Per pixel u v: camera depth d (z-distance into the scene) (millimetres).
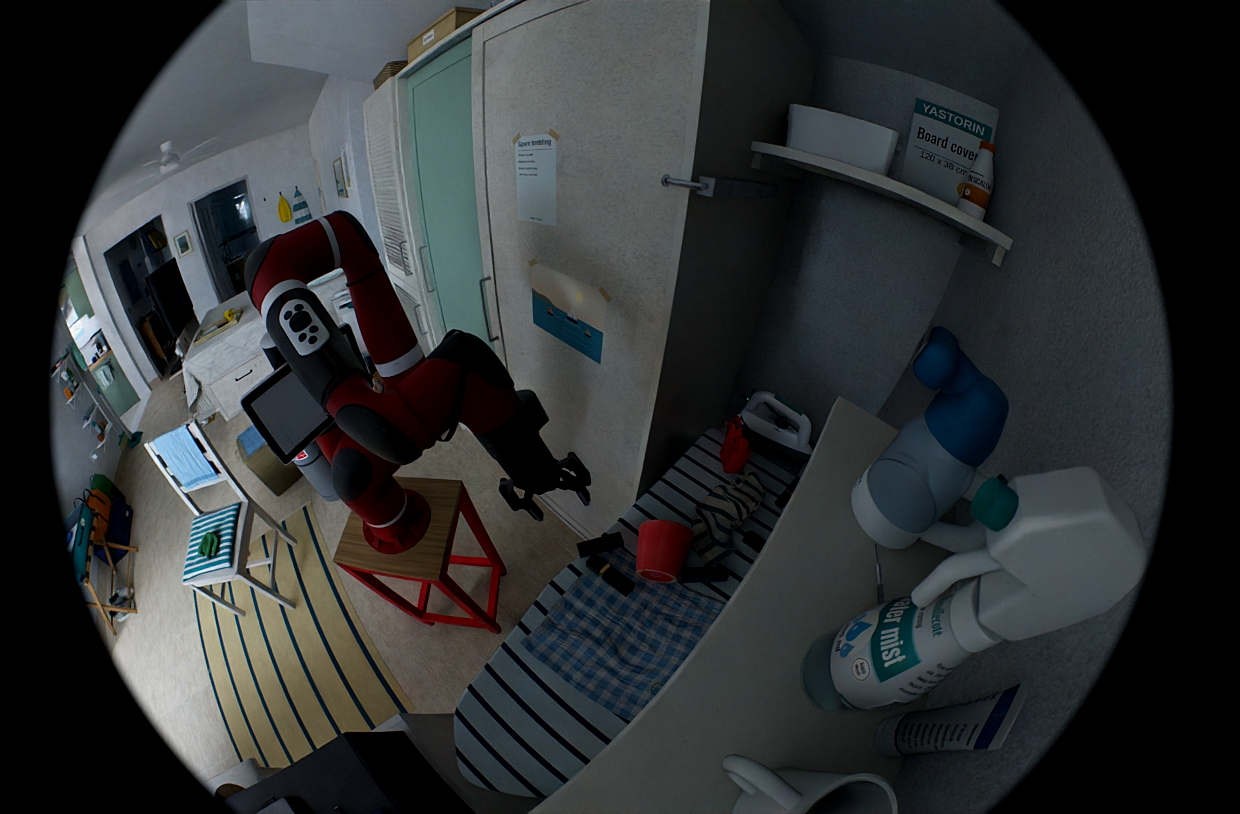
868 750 111
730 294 779
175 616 658
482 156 721
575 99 487
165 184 1197
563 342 889
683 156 434
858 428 355
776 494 774
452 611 1232
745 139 487
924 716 96
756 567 232
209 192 1820
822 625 192
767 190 590
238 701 558
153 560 791
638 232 571
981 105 296
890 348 821
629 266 625
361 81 1148
